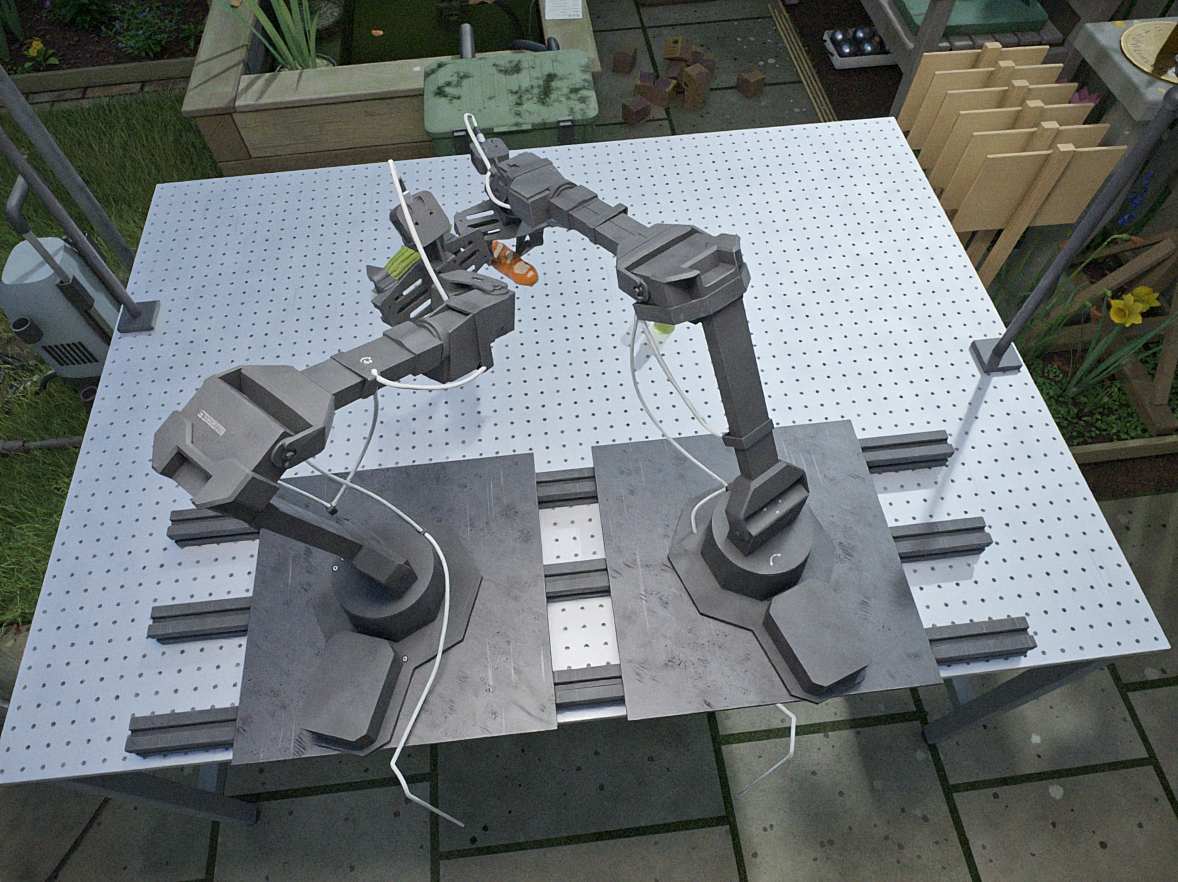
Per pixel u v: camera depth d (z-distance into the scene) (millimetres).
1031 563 1012
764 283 1290
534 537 1001
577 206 847
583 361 1212
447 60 1906
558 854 1485
